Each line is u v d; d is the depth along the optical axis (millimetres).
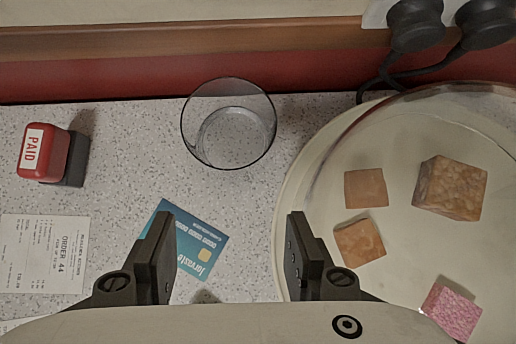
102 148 374
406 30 230
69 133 342
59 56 293
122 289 98
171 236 137
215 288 353
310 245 121
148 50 292
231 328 68
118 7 244
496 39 241
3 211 359
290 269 138
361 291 110
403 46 243
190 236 360
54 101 418
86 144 366
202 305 74
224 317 71
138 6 244
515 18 228
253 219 366
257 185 373
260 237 363
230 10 255
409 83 425
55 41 269
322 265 113
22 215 359
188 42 282
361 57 346
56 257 352
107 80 366
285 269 150
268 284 355
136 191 367
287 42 292
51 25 260
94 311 71
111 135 377
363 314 73
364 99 394
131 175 370
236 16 263
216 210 367
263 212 368
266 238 363
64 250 354
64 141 325
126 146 376
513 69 399
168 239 130
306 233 129
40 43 271
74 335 65
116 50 288
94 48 283
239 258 359
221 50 299
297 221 138
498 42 245
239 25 264
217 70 358
